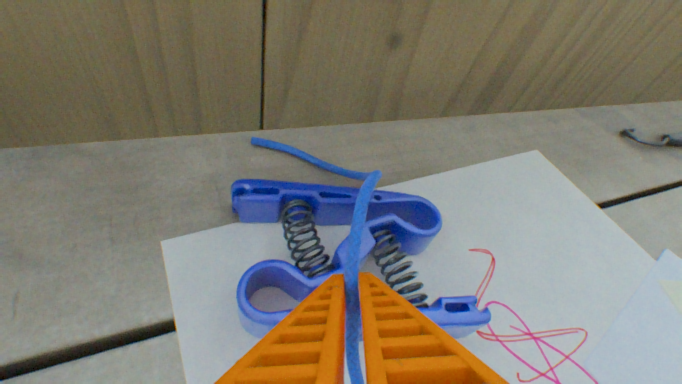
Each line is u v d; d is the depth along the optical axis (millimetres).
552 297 188
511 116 314
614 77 412
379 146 239
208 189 181
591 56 359
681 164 331
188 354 129
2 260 136
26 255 139
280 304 150
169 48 194
